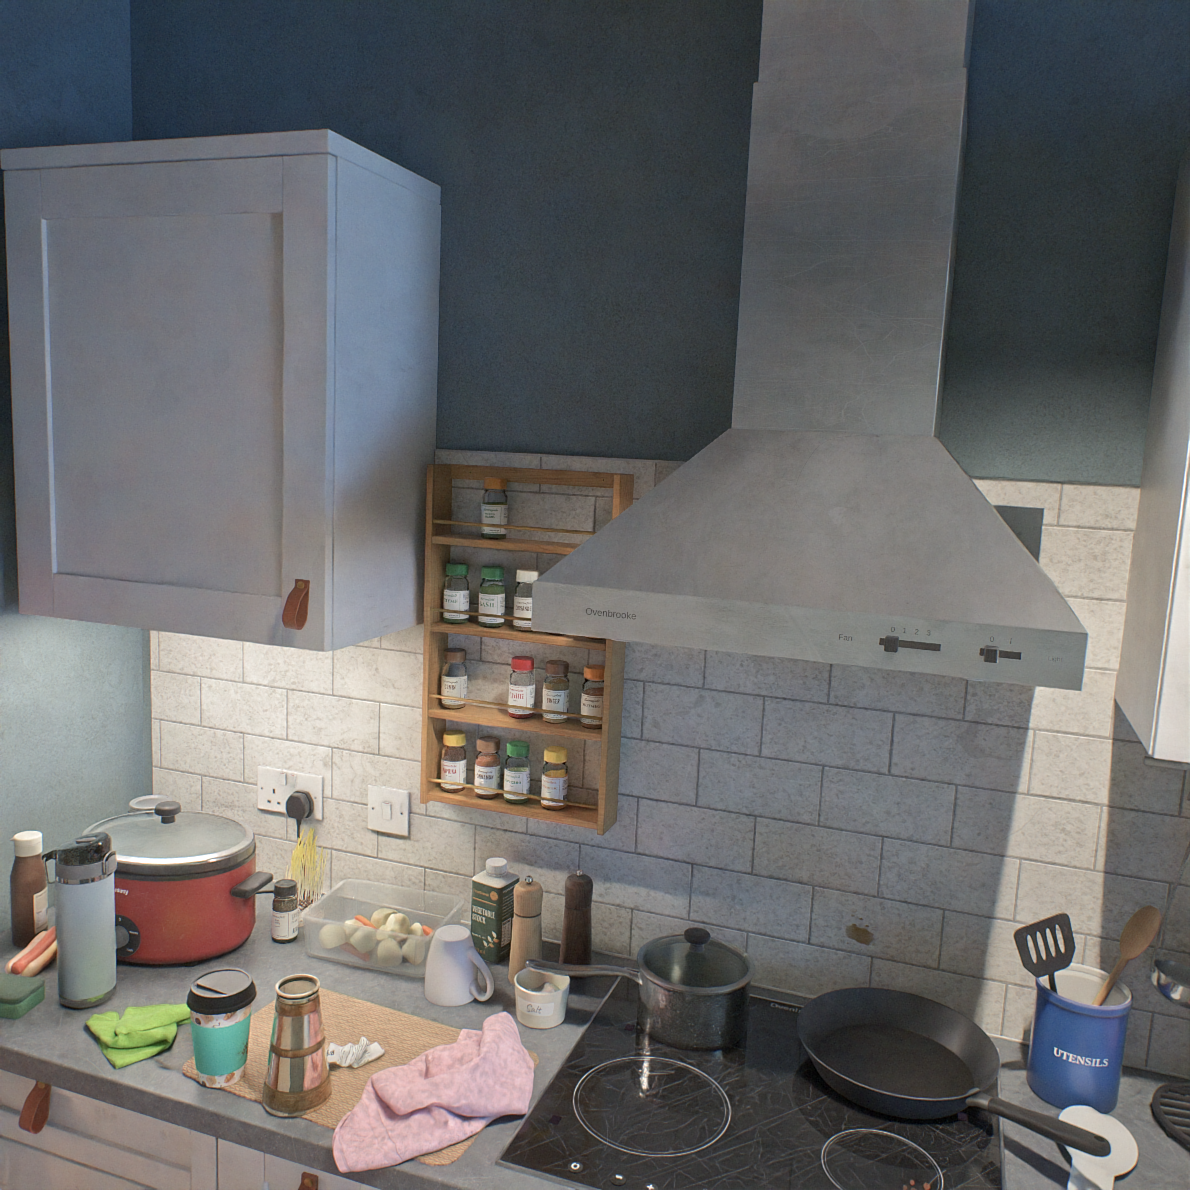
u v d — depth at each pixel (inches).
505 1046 56.03
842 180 51.20
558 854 71.94
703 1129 53.32
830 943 66.24
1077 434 58.19
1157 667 47.82
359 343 61.58
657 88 63.58
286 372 59.72
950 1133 53.89
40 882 68.90
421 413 69.28
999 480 59.51
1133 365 56.86
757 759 66.35
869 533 47.09
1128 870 59.80
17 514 67.84
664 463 66.01
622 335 66.22
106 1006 62.42
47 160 63.34
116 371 64.19
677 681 67.50
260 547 62.23
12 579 70.53
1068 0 55.76
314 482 60.00
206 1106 53.72
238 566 62.93
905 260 50.69
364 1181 50.67
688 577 47.05
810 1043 60.25
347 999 64.12
